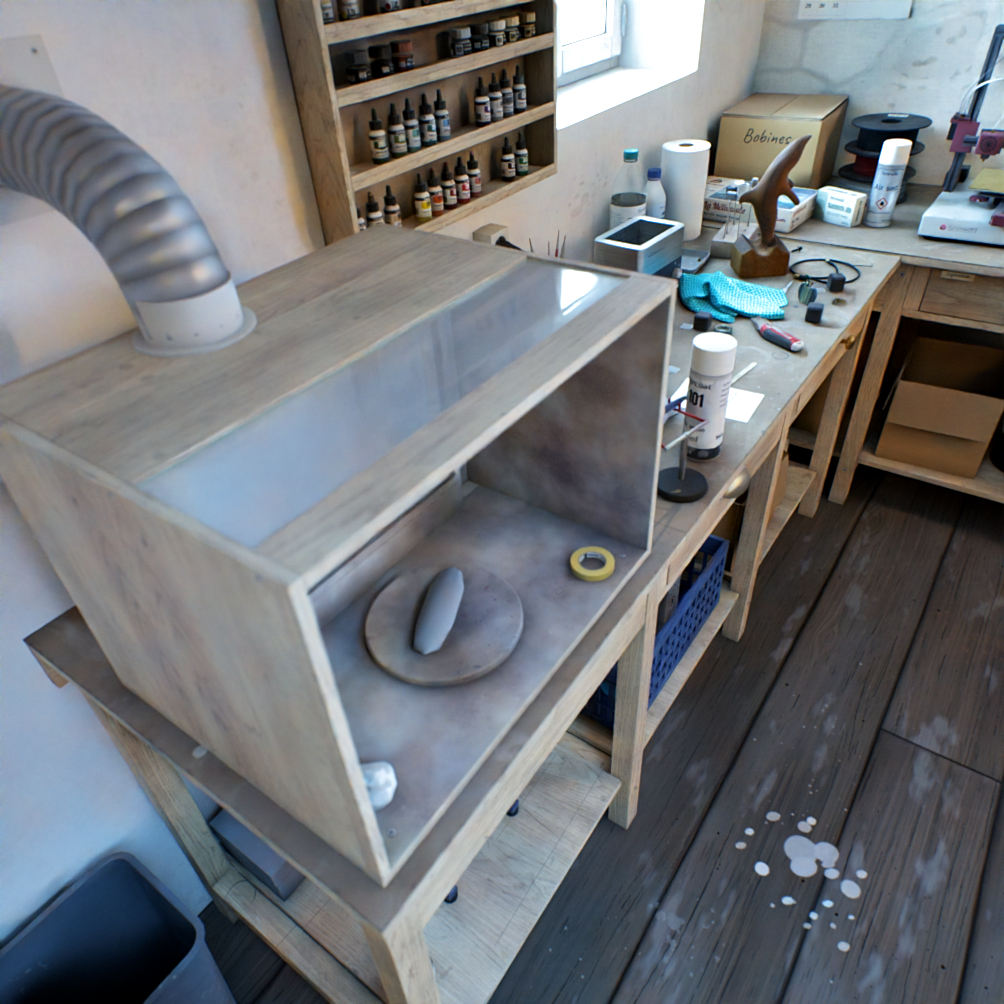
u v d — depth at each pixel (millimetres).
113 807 1220
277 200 1094
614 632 957
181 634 658
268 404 647
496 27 1277
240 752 761
